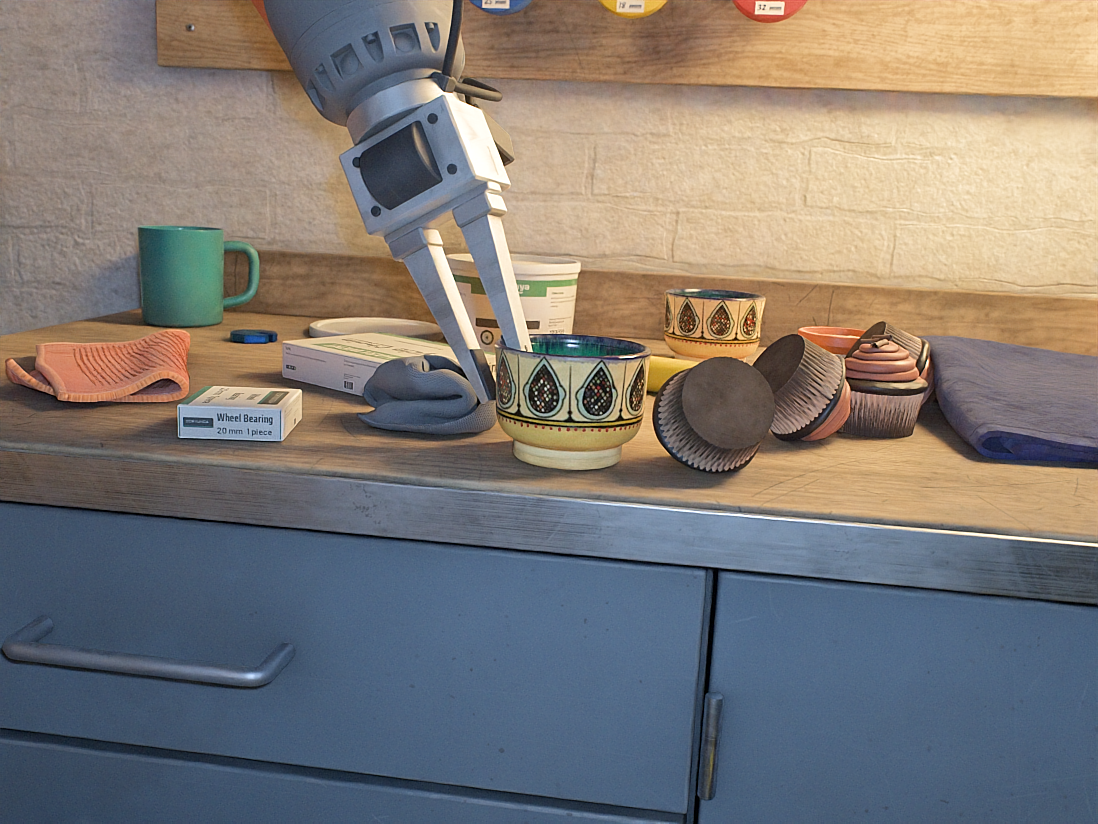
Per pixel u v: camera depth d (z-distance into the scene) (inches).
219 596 24.61
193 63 45.74
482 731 24.29
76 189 48.46
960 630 22.22
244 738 25.25
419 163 23.75
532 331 38.55
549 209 45.49
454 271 38.94
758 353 42.70
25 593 25.36
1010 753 22.57
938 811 23.05
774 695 23.09
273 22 24.96
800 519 21.57
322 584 24.17
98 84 47.35
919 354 31.18
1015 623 22.02
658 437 24.10
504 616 23.66
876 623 22.45
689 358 38.11
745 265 44.74
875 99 42.73
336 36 23.82
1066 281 43.00
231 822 25.75
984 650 22.22
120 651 25.29
